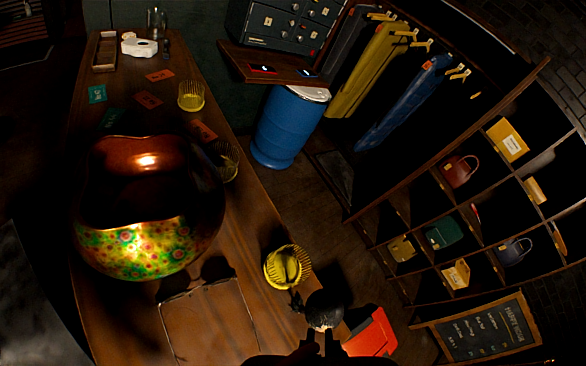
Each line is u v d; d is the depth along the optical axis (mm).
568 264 505
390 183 1748
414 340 1313
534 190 664
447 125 1228
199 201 236
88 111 361
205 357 236
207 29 866
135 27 654
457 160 1048
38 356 169
